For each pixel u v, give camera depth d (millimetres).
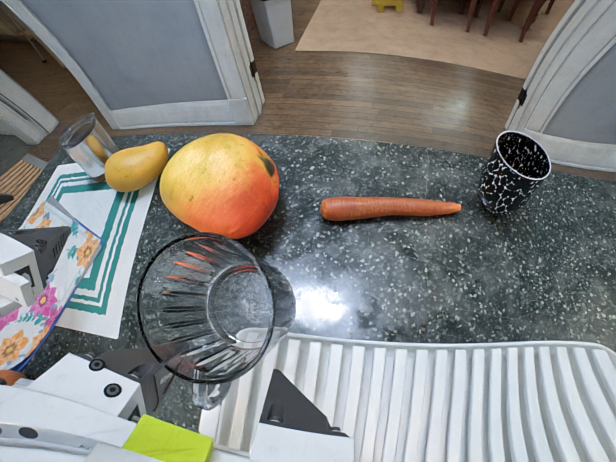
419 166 398
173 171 301
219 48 1338
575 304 278
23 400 87
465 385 252
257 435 104
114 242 386
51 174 492
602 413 204
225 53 1364
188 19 1199
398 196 378
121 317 330
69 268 369
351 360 260
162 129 1914
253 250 360
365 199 351
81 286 354
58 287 353
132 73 1535
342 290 326
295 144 438
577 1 965
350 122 1737
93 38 1317
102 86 1644
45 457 76
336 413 256
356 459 230
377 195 382
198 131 1844
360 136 1672
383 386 265
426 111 1742
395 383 244
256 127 1794
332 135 1695
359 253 346
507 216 347
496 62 2020
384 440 220
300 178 406
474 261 324
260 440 101
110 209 417
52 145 2099
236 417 240
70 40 1344
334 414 237
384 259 339
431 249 338
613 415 204
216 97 1670
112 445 81
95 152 396
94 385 100
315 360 263
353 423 230
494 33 2294
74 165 491
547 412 210
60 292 349
